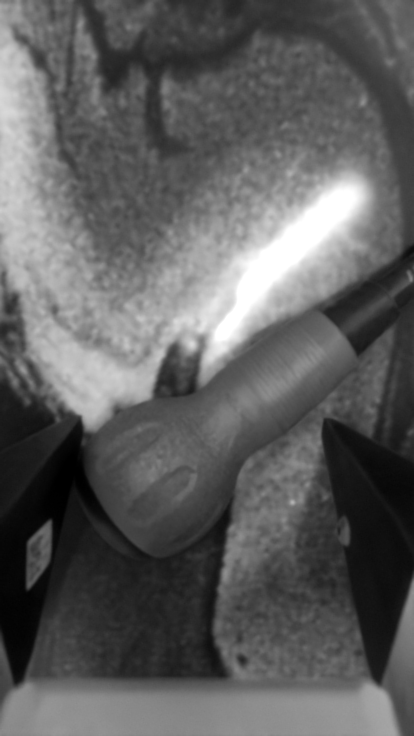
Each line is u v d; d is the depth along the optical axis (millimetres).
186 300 144
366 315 125
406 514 85
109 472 115
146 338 145
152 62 135
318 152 138
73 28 133
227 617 159
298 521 154
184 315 145
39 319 144
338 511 119
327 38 134
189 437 118
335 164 139
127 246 142
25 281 143
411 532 80
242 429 122
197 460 117
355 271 143
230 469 123
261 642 160
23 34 133
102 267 142
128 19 133
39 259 142
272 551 155
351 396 148
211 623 159
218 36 134
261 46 134
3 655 83
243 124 137
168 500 114
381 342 146
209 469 118
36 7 132
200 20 133
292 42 134
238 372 124
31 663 161
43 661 160
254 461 151
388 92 136
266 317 145
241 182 139
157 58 134
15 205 140
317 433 150
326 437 131
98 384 147
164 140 137
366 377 148
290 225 141
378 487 95
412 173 139
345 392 148
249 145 138
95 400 148
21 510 90
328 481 152
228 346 146
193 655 160
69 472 122
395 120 137
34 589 98
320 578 157
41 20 133
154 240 141
